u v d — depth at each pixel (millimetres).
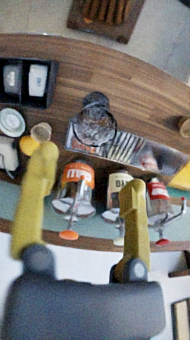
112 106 323
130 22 545
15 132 376
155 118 334
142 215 113
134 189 131
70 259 369
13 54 221
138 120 345
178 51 704
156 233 508
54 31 682
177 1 414
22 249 57
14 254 53
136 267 72
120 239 322
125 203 128
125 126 363
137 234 96
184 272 323
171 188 678
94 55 232
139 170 490
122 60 235
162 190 433
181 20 514
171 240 498
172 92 273
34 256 54
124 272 72
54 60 241
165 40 664
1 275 275
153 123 346
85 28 572
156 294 52
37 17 584
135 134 374
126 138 380
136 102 308
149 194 433
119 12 421
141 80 264
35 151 106
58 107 331
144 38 685
